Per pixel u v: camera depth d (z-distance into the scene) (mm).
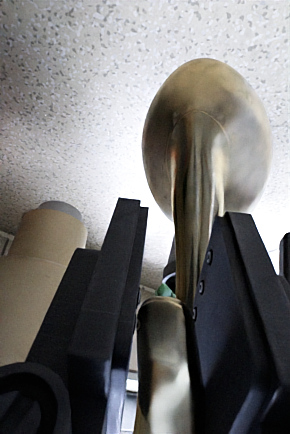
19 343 174
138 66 214
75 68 220
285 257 122
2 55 217
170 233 391
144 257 453
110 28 196
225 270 53
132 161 292
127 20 191
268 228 362
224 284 53
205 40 196
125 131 263
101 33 199
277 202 321
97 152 286
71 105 246
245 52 200
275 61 203
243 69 209
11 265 202
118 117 251
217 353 52
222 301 53
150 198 336
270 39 192
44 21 196
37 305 190
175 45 200
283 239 127
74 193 341
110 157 290
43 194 348
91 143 278
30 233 240
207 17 185
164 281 328
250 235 57
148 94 232
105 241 51
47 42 207
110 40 202
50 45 208
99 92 234
